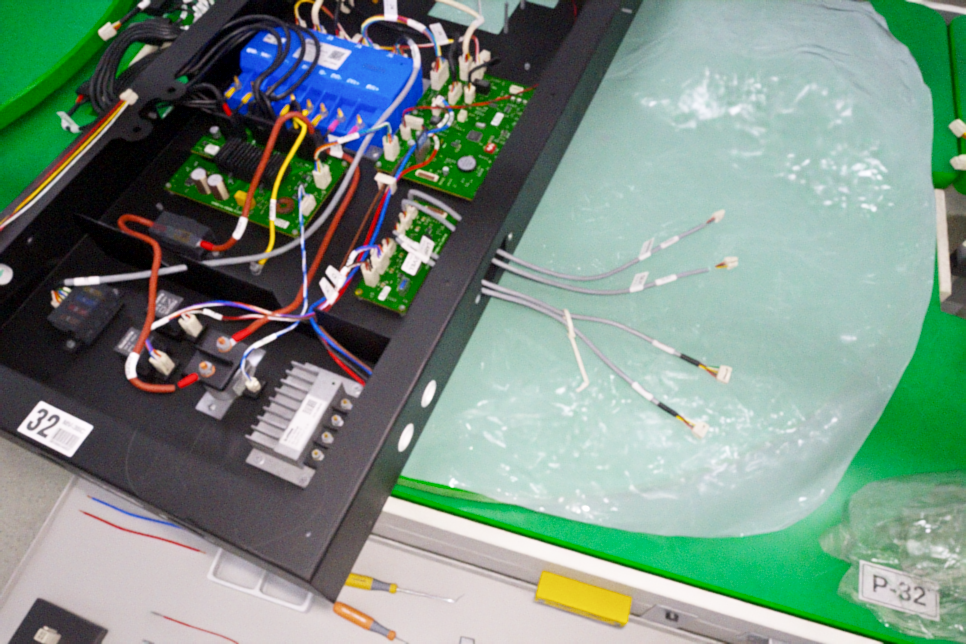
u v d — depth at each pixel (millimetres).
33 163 877
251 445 636
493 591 763
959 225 1840
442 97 836
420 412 607
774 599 608
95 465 524
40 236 699
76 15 966
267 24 834
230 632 741
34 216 650
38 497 1462
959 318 757
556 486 618
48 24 956
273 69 762
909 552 628
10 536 1420
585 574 637
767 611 608
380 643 736
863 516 645
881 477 665
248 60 836
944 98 938
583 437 642
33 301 717
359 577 757
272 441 614
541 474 624
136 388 665
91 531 796
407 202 710
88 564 777
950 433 688
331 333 659
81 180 729
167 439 638
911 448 680
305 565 487
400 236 695
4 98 879
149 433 642
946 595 609
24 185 858
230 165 766
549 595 661
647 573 636
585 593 662
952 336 745
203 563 778
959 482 662
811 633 599
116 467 523
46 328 700
